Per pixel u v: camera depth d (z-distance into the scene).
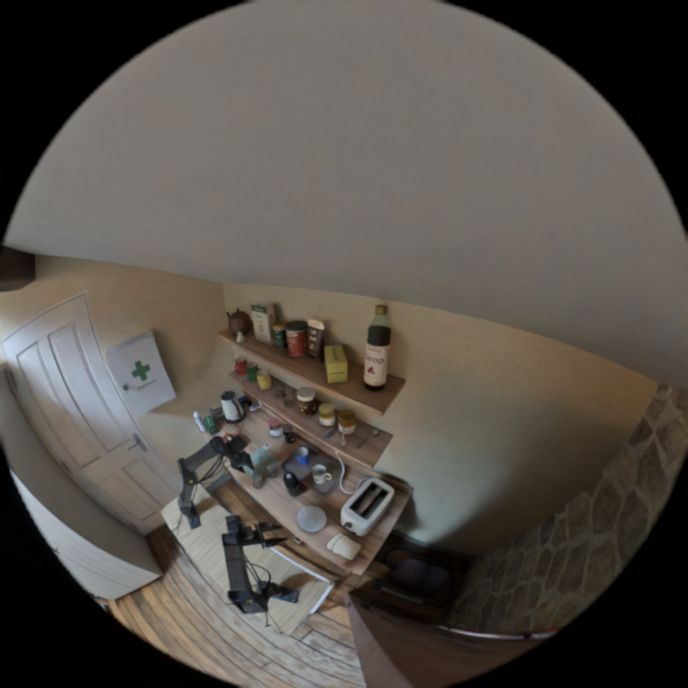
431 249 0.196
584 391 0.324
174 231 0.236
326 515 0.802
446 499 0.782
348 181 0.115
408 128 0.057
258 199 0.152
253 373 1.146
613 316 0.101
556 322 0.245
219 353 1.388
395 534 1.201
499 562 0.521
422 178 0.093
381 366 0.595
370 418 0.873
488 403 0.548
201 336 1.230
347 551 0.606
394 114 0.050
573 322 0.200
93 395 0.558
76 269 0.358
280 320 0.994
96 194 0.061
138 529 0.631
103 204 0.087
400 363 0.695
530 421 0.466
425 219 0.141
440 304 0.481
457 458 0.678
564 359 0.360
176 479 1.106
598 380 0.284
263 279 0.754
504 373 0.492
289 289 0.882
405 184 0.105
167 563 0.546
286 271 0.513
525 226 0.092
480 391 0.555
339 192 0.131
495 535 0.653
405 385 0.713
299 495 0.902
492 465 0.589
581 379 0.329
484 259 0.171
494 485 0.601
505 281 0.200
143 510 0.754
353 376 0.720
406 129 0.058
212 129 0.056
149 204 0.130
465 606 0.371
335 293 0.749
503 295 0.250
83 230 0.124
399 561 0.975
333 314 0.789
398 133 0.062
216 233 0.254
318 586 0.456
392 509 0.828
